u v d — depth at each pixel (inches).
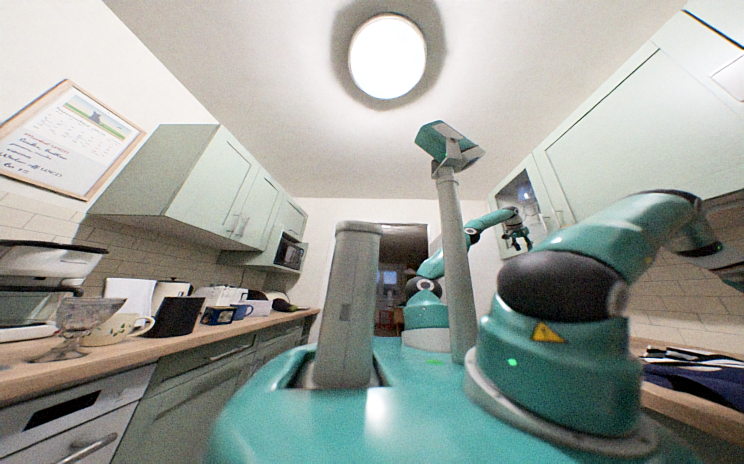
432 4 30.65
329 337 11.42
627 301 7.45
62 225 28.86
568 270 7.50
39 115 26.54
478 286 51.44
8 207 24.71
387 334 174.71
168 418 23.33
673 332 30.05
